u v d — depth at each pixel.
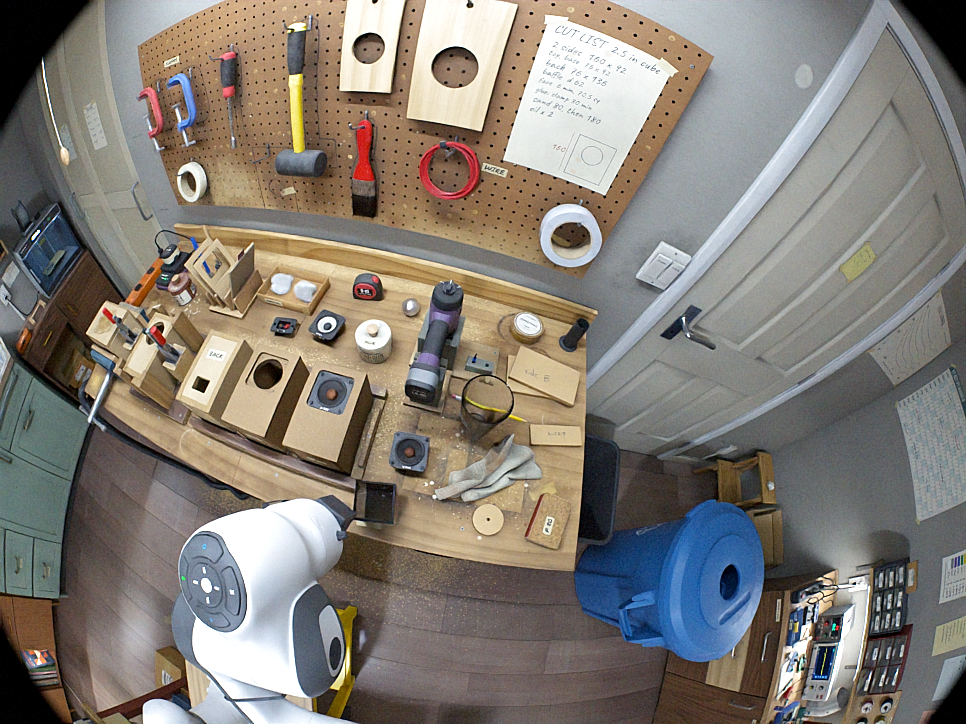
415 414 0.634
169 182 0.494
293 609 0.164
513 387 0.703
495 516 0.564
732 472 1.570
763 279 0.593
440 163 0.507
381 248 0.742
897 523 0.498
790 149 0.304
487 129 0.439
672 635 0.643
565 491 0.630
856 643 0.394
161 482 0.976
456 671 1.002
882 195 0.246
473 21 0.263
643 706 0.985
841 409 0.954
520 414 0.690
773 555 1.165
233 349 0.467
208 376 0.430
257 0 0.154
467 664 1.029
